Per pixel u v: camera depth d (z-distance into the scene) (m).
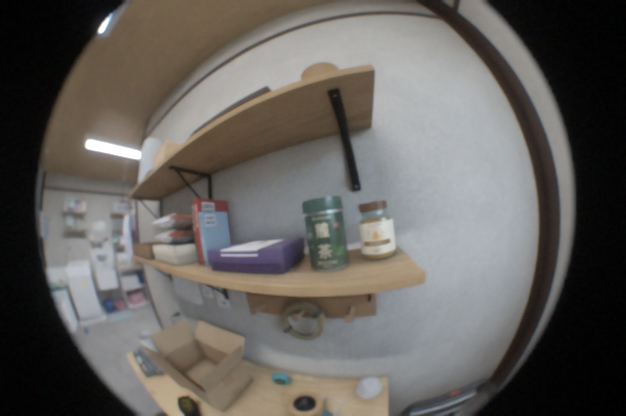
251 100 0.266
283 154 0.490
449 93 0.321
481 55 0.215
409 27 0.344
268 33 0.577
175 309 0.710
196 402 0.178
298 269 0.304
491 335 0.189
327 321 0.421
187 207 0.639
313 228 0.278
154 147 0.616
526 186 0.199
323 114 0.329
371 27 0.403
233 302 0.534
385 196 0.395
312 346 0.428
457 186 0.325
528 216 0.192
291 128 0.373
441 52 0.309
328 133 0.422
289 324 0.413
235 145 0.402
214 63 0.701
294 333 0.389
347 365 0.383
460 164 0.321
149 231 0.822
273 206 0.492
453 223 0.326
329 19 0.463
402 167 0.382
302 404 0.237
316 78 0.227
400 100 0.382
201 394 0.198
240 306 0.523
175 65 0.675
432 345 0.296
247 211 0.521
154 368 0.231
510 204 0.240
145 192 0.551
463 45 0.252
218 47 0.696
